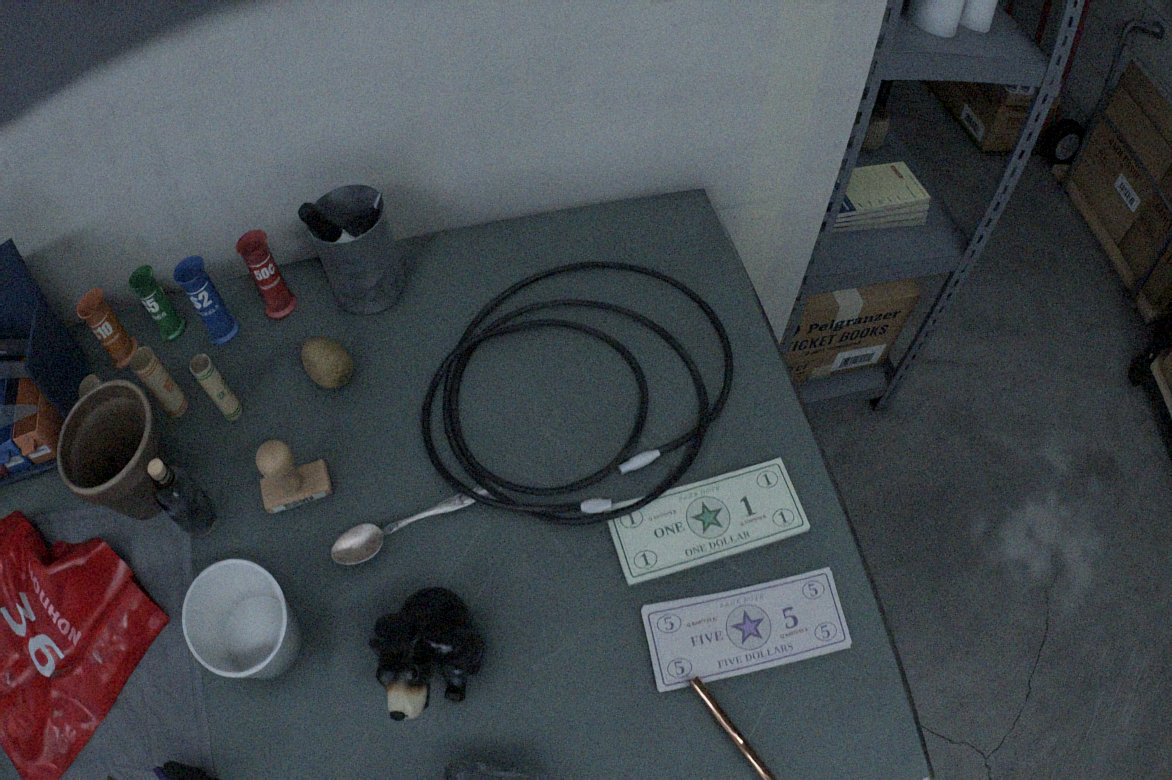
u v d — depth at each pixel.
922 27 0.760
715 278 0.733
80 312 0.608
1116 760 1.051
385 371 0.674
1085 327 1.664
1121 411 1.528
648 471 0.624
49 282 0.653
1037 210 1.889
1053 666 1.210
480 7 0.567
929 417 1.522
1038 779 1.075
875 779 0.483
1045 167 2.005
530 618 0.558
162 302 0.657
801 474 0.623
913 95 2.145
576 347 0.689
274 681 0.522
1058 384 1.569
